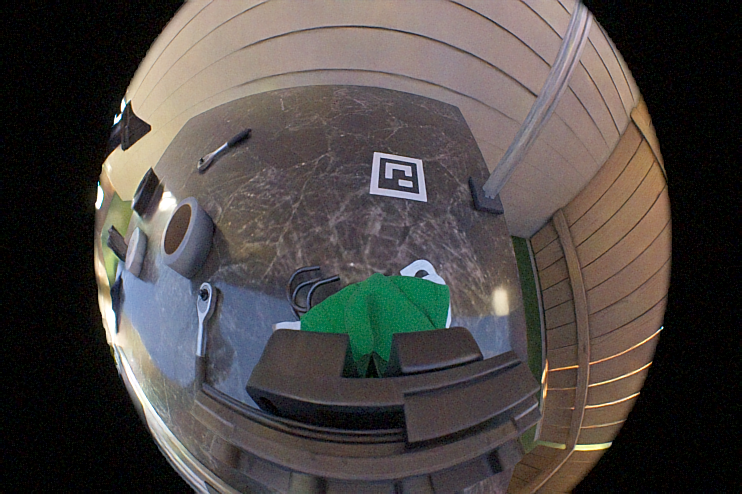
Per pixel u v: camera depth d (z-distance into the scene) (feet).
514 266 0.774
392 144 1.011
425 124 1.185
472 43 1.132
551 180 2.407
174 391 0.230
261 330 0.516
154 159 1.637
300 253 0.662
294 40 1.166
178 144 0.900
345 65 1.519
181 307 0.438
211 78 1.123
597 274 1.734
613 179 1.211
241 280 0.572
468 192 0.933
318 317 0.507
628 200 0.841
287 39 1.132
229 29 0.668
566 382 1.792
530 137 0.549
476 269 0.736
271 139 0.933
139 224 0.465
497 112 1.773
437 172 0.959
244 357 0.456
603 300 1.452
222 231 0.638
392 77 1.657
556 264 3.039
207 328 0.452
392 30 1.180
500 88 1.482
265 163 0.839
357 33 1.209
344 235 0.720
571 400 1.398
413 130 1.118
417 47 1.319
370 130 1.051
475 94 1.647
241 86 1.459
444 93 1.744
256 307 0.545
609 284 1.354
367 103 1.224
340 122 1.060
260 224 0.685
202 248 0.532
